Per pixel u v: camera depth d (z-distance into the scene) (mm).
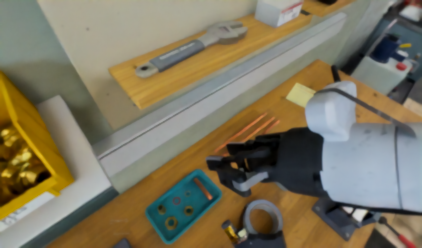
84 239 543
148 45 335
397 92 1697
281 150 200
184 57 324
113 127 398
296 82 1019
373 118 894
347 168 154
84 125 382
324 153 169
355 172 150
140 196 626
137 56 334
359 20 1302
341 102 154
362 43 1930
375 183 143
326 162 166
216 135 787
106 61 303
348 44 1513
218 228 582
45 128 251
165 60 307
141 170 630
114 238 550
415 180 127
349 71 1842
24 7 222
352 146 156
